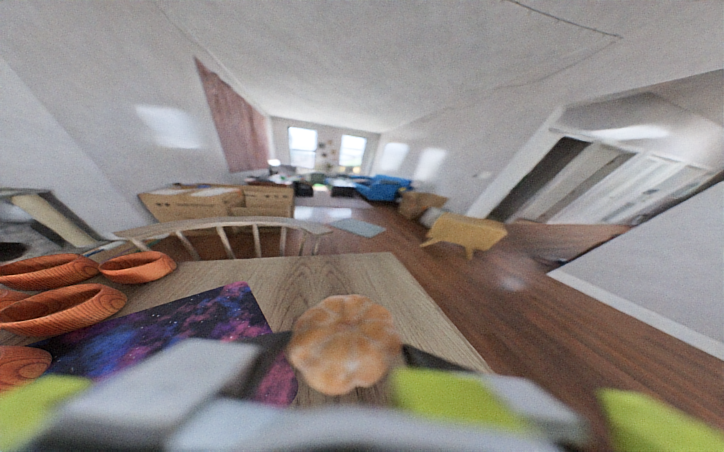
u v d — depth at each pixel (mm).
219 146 2115
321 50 1622
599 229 3306
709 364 777
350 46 1525
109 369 181
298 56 1754
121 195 1059
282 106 3509
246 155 2917
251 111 3027
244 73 2248
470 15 1116
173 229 393
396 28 1279
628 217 3924
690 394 648
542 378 649
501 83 1847
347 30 1348
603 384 651
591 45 1247
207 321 242
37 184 934
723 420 581
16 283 234
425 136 3085
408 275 400
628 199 3290
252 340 77
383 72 1882
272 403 168
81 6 844
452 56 1516
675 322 920
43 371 165
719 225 831
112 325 224
